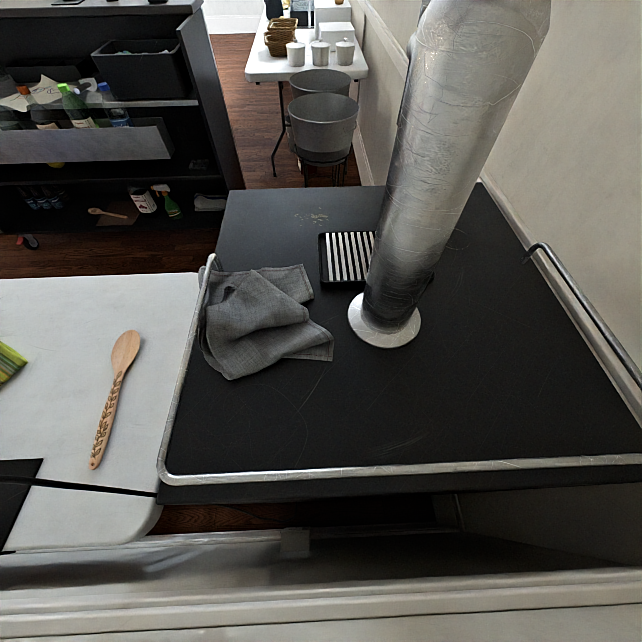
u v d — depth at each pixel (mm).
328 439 345
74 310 703
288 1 2704
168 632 257
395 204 253
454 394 375
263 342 410
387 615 266
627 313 398
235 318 408
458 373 392
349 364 401
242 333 400
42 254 1879
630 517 405
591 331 438
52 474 501
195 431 352
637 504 395
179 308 704
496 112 181
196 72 1195
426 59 173
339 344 419
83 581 467
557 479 319
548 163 520
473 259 514
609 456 282
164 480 274
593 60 432
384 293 343
